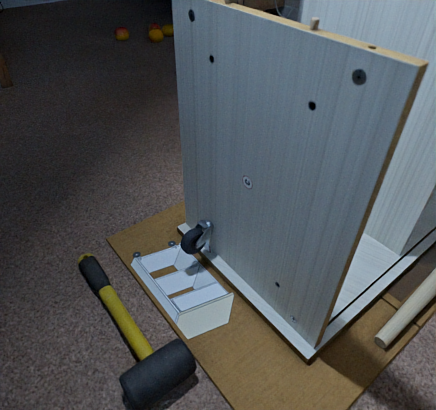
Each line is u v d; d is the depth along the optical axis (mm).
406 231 670
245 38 409
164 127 1121
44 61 1538
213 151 561
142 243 744
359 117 333
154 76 1428
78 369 553
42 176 923
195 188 662
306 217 449
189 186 679
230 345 579
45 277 683
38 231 775
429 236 746
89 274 658
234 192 560
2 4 2191
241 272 651
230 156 529
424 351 581
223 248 670
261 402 515
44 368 554
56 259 717
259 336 591
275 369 551
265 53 394
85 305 638
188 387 535
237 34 416
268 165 467
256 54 405
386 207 684
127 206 839
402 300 647
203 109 536
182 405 516
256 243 569
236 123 485
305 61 356
